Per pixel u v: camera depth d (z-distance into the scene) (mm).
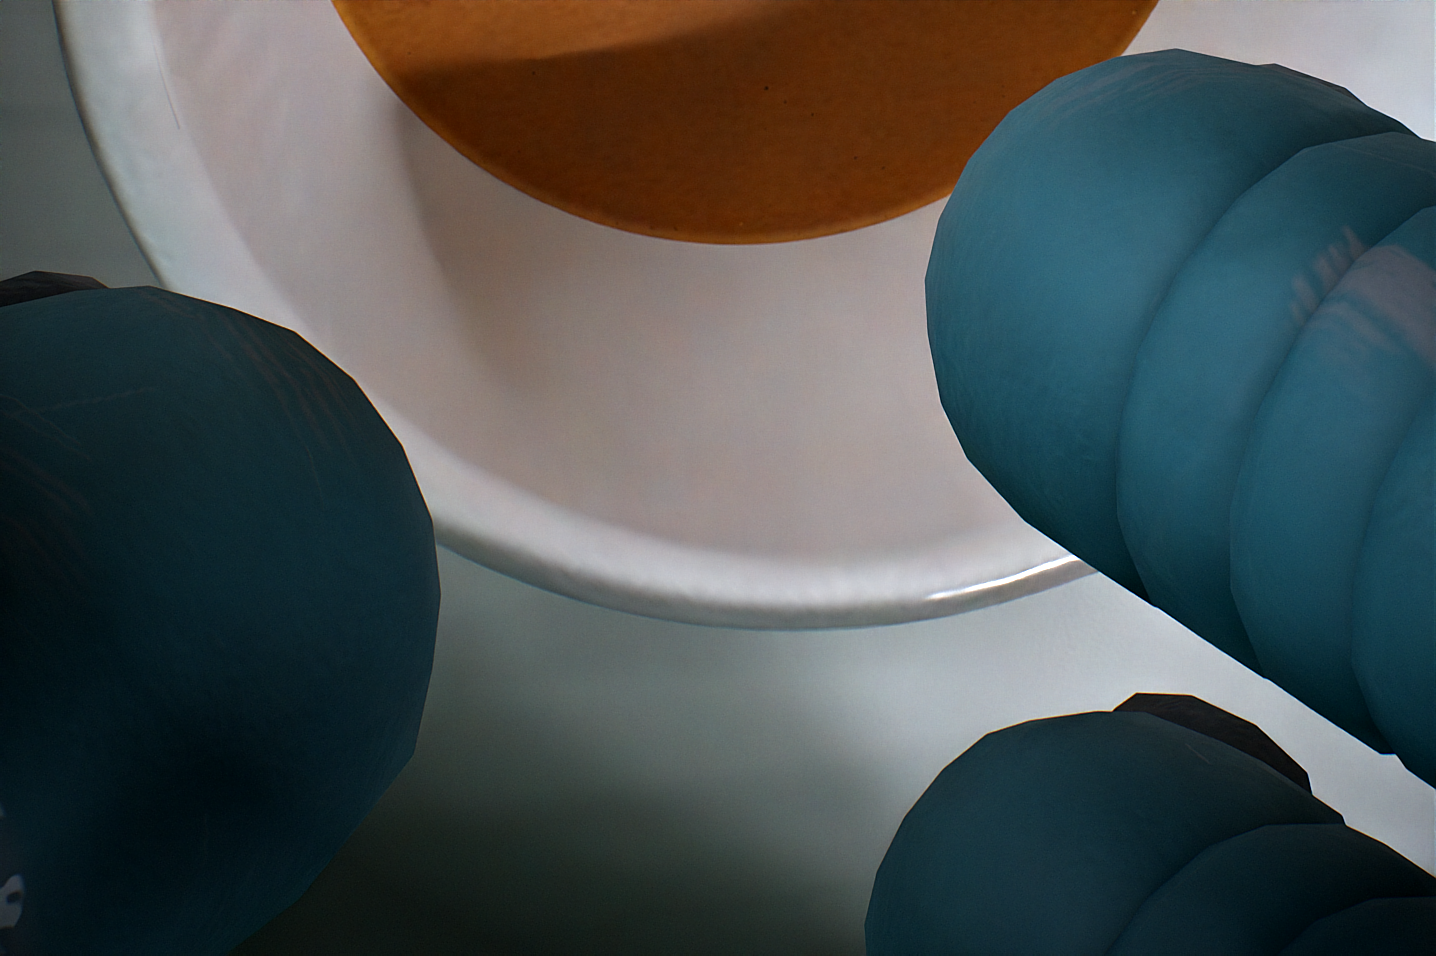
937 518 176
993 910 106
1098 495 97
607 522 170
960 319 100
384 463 103
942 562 173
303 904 232
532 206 191
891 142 196
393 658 101
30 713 90
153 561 94
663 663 233
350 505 100
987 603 175
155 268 162
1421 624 88
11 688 89
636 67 192
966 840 108
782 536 174
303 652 97
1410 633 88
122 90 159
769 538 173
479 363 176
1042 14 196
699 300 190
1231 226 95
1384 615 89
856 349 188
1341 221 93
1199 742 111
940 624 237
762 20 193
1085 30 197
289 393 101
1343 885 104
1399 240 92
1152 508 95
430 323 176
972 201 101
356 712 99
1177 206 96
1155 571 96
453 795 233
